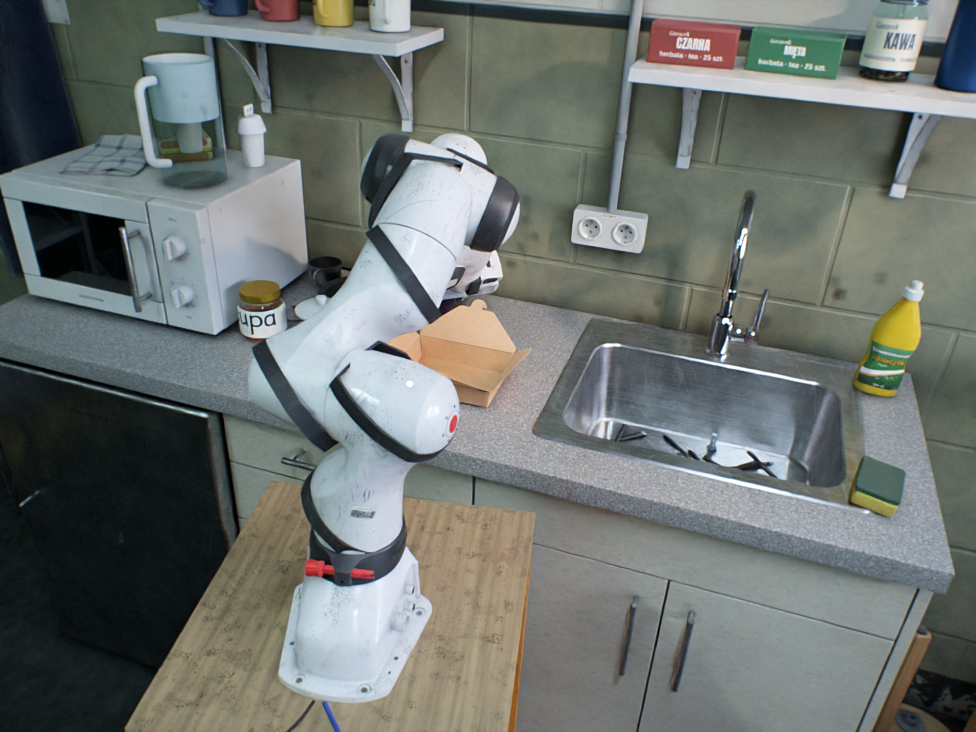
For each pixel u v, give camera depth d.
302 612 0.969
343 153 1.776
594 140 1.578
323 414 0.867
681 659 1.335
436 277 0.924
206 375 1.462
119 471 1.609
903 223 1.463
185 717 0.921
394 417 0.836
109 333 1.582
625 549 1.322
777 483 1.252
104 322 1.621
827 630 1.263
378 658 0.966
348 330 0.899
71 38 1.871
